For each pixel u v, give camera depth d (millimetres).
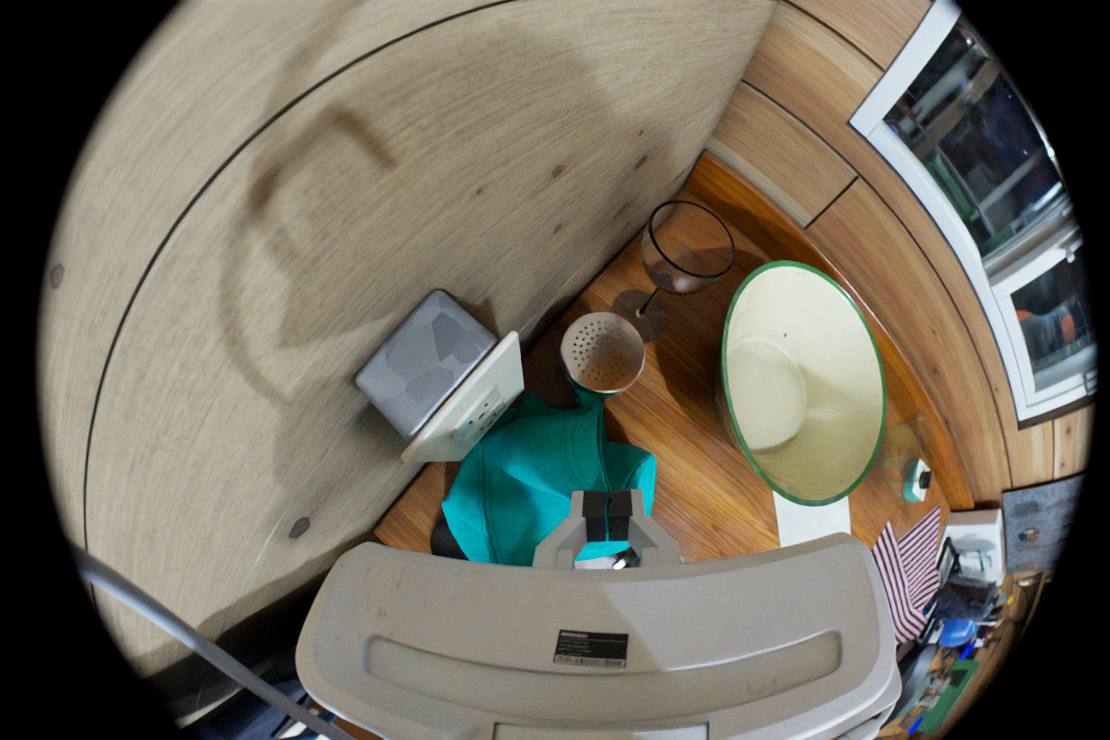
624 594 89
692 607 81
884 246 298
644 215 410
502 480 332
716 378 352
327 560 249
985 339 206
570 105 125
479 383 142
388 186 86
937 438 358
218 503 82
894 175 220
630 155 225
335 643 64
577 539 130
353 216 83
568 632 79
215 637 89
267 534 129
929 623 271
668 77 164
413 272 129
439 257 138
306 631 63
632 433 374
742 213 434
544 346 390
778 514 361
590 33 90
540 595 91
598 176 212
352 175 72
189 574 65
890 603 320
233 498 91
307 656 54
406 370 139
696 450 375
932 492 388
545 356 388
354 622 75
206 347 56
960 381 280
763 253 459
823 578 76
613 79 129
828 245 376
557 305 373
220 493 82
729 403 272
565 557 113
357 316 116
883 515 370
